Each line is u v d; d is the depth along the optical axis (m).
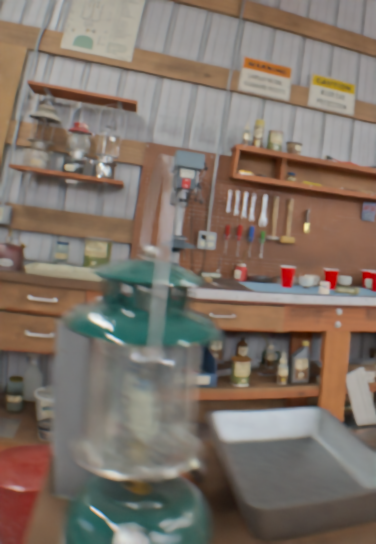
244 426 0.759
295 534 0.486
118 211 2.482
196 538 0.361
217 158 2.729
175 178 2.375
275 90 3.014
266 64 3.001
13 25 2.225
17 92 2.249
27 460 1.075
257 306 2.161
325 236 3.057
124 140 2.507
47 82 2.353
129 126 2.562
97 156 2.421
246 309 2.132
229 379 2.247
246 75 2.924
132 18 2.585
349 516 0.522
